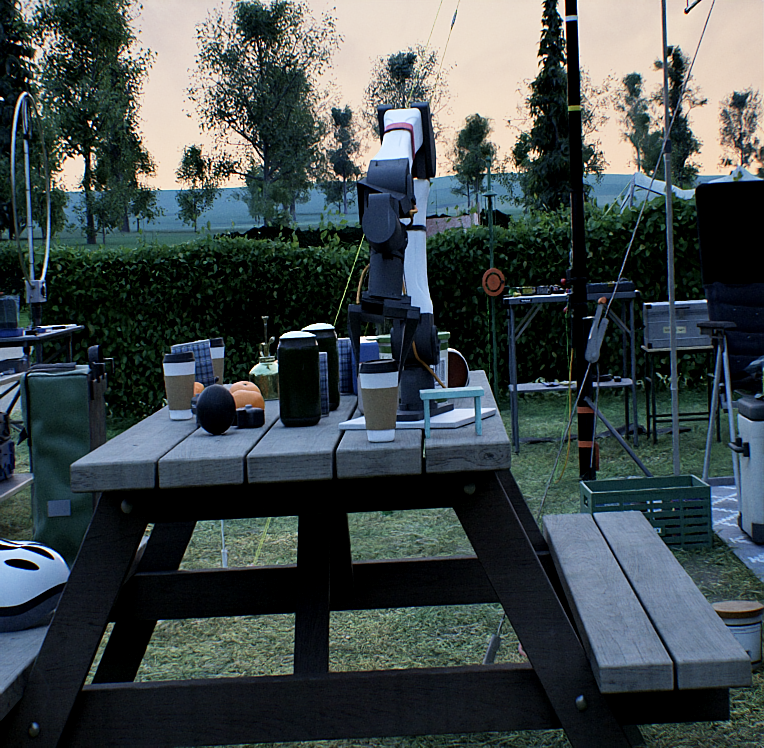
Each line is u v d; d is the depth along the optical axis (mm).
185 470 2952
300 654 3280
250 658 5548
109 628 6154
